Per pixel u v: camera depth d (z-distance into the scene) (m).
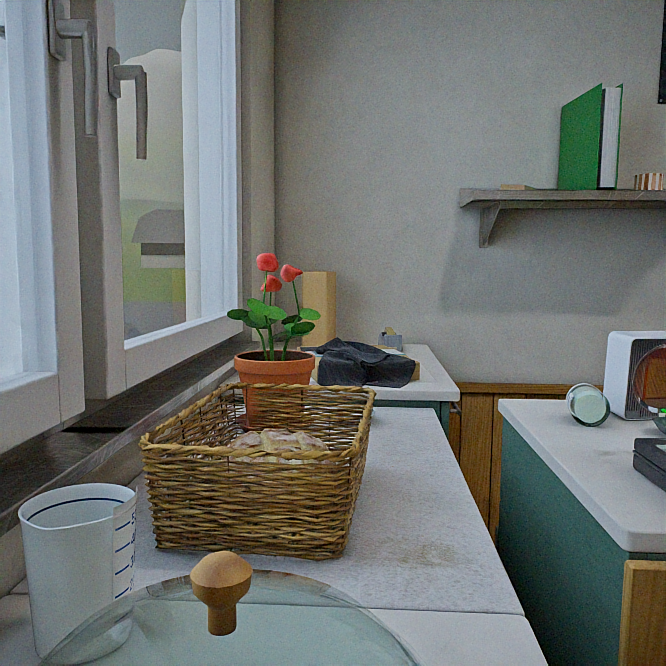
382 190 2.202
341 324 2.265
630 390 1.111
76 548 0.470
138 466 0.938
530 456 1.056
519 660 0.498
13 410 0.639
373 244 2.226
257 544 0.658
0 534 0.553
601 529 0.733
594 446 0.961
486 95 2.145
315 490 0.638
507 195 1.889
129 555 0.508
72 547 0.469
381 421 1.261
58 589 0.473
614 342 1.144
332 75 2.168
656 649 0.643
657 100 2.115
